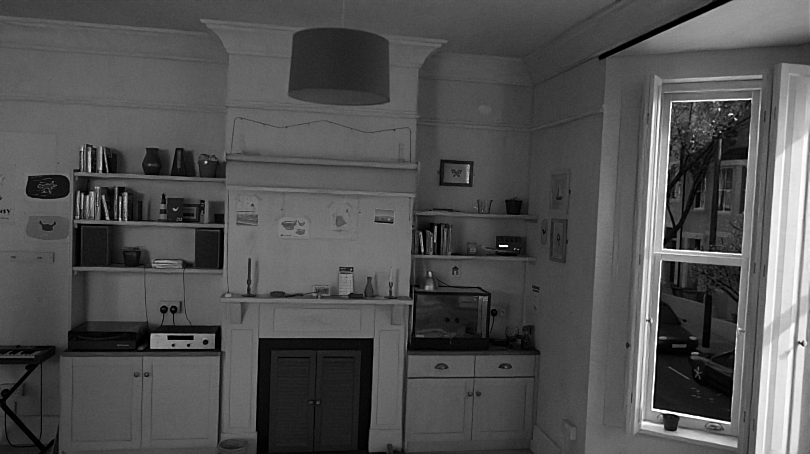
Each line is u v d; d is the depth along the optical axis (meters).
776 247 3.131
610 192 3.771
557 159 4.441
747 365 3.296
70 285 4.216
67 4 3.815
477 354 4.553
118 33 4.304
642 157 3.506
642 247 3.514
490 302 4.598
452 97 4.838
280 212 4.324
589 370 3.854
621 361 3.760
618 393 3.772
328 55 2.278
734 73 3.454
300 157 4.078
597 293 3.821
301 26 4.099
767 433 3.188
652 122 3.481
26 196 4.368
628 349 3.717
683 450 3.620
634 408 3.553
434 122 4.804
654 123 3.530
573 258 4.128
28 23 4.193
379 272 4.463
